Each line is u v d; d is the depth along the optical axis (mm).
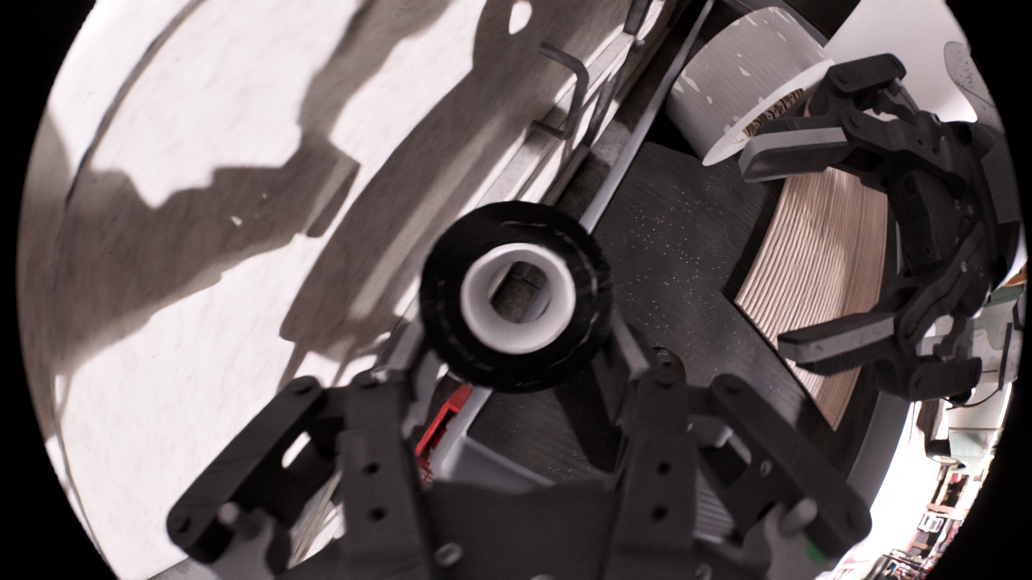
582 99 256
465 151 304
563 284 92
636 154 229
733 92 129
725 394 61
